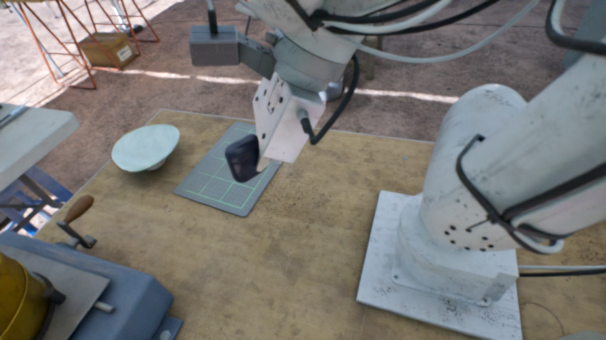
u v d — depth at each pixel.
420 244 0.413
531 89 2.036
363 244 0.516
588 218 0.173
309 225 0.553
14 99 2.699
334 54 0.284
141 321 0.411
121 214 0.617
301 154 0.682
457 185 0.210
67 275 0.421
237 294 0.480
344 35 0.275
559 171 0.159
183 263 0.527
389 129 1.912
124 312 0.390
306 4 0.230
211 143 0.741
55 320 0.380
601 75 0.134
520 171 0.173
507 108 0.268
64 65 3.085
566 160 0.155
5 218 1.706
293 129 0.308
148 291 0.415
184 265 0.524
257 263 0.513
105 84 2.715
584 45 0.137
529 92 2.017
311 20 0.246
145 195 0.646
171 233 0.573
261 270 0.503
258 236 0.548
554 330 0.403
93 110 2.436
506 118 0.259
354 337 0.422
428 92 2.133
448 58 0.282
